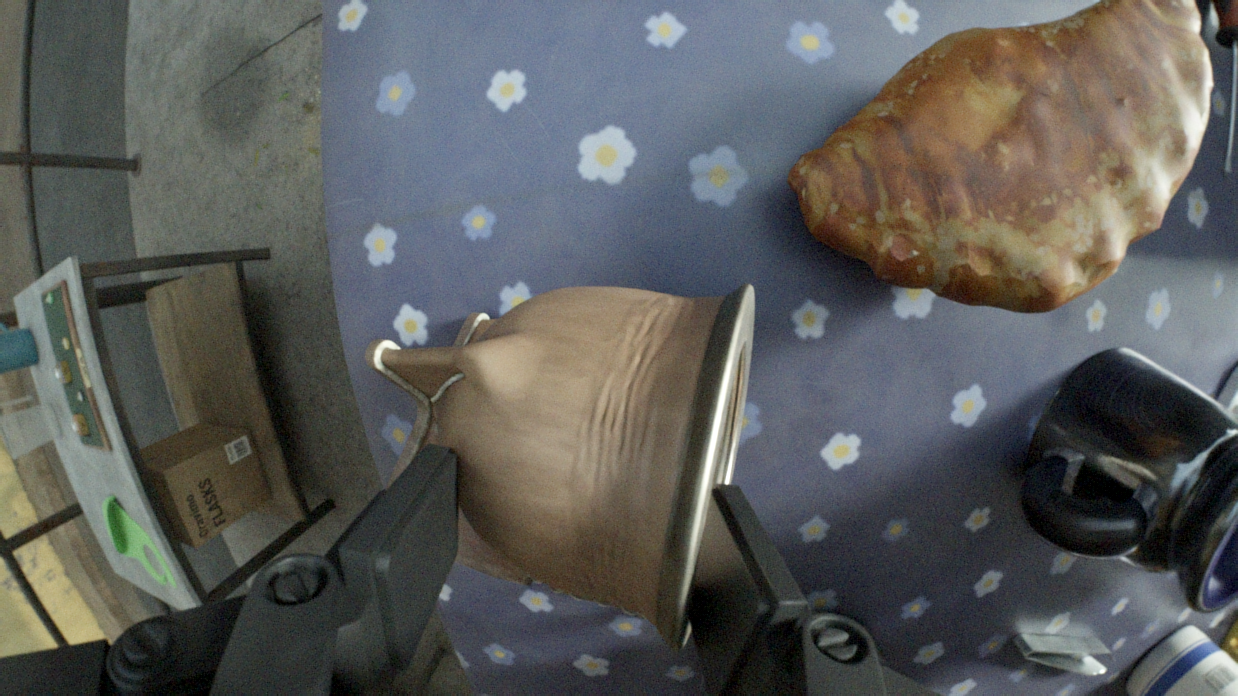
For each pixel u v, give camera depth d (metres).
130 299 0.975
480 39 0.132
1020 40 0.070
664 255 0.145
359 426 1.103
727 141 0.132
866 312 0.140
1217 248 0.102
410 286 0.160
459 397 0.090
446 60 0.135
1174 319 0.115
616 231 0.145
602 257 0.148
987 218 0.084
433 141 0.144
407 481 0.070
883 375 0.145
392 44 0.135
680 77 0.128
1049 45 0.066
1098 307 0.123
